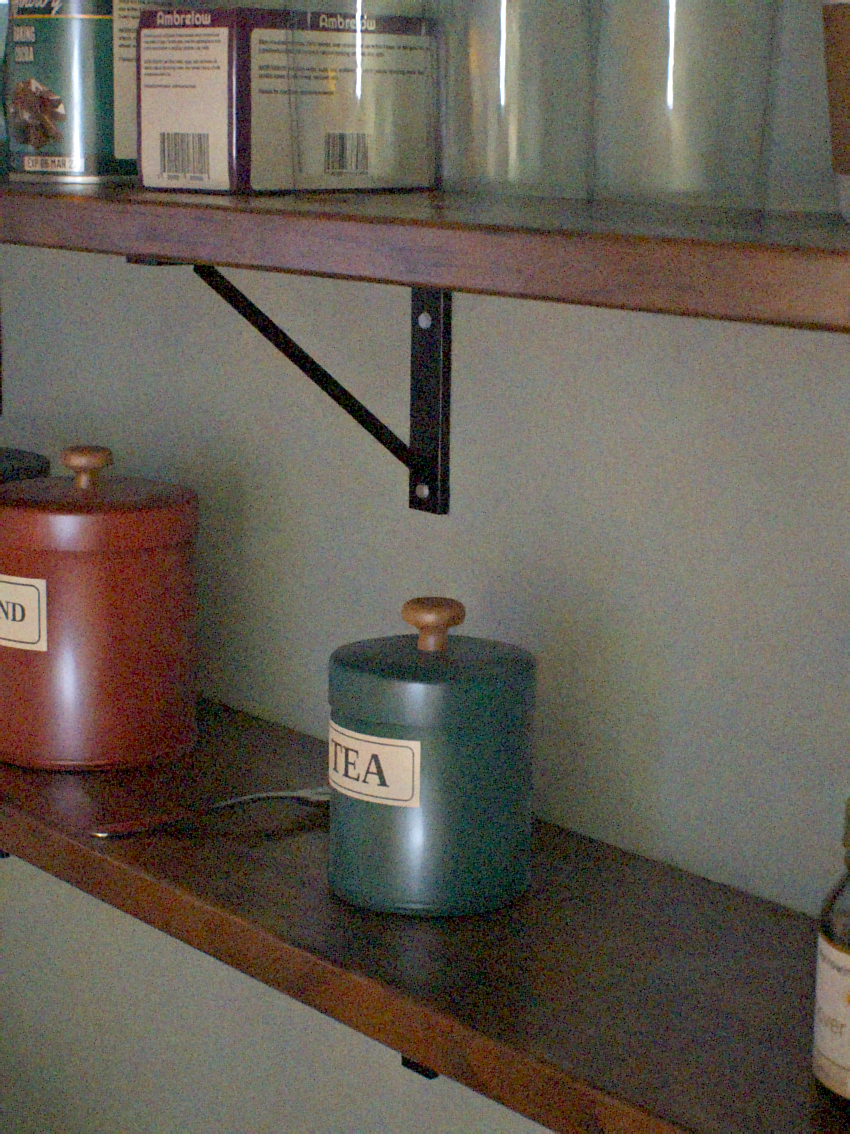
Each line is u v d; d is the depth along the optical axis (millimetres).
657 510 1041
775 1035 860
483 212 897
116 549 1168
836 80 829
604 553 1070
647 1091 809
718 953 943
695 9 993
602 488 1067
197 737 1233
